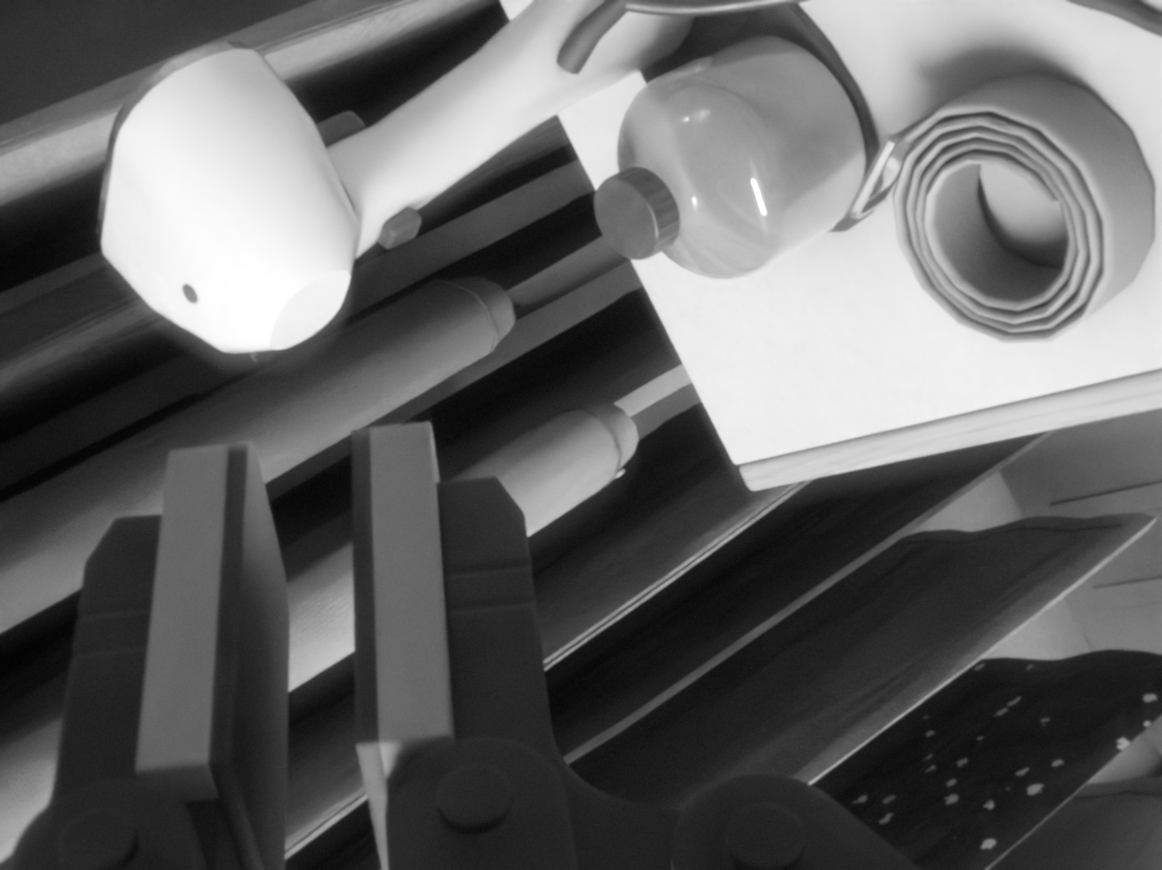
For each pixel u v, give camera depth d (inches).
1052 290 24.90
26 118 31.66
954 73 26.26
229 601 5.29
